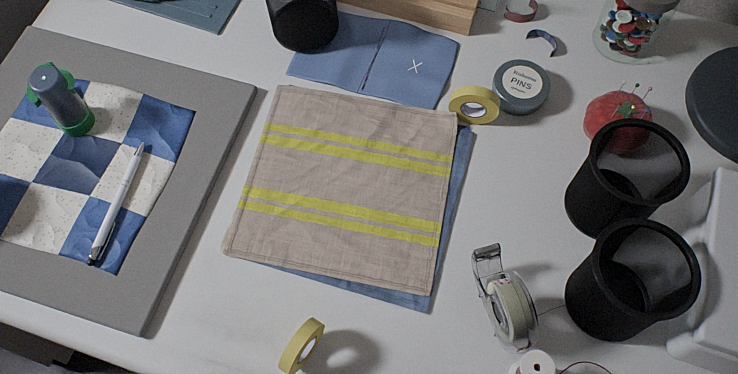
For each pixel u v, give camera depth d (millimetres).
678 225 641
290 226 639
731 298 521
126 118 689
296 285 618
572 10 766
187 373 582
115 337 597
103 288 606
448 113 685
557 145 684
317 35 745
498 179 666
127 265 616
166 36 754
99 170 661
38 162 666
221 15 762
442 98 712
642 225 536
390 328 598
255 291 615
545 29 753
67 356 1305
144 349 592
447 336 595
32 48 733
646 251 571
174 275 623
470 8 733
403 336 595
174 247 623
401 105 702
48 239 628
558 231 640
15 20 898
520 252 630
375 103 703
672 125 693
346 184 659
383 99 712
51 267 616
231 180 669
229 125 685
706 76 698
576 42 744
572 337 593
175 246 624
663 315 499
